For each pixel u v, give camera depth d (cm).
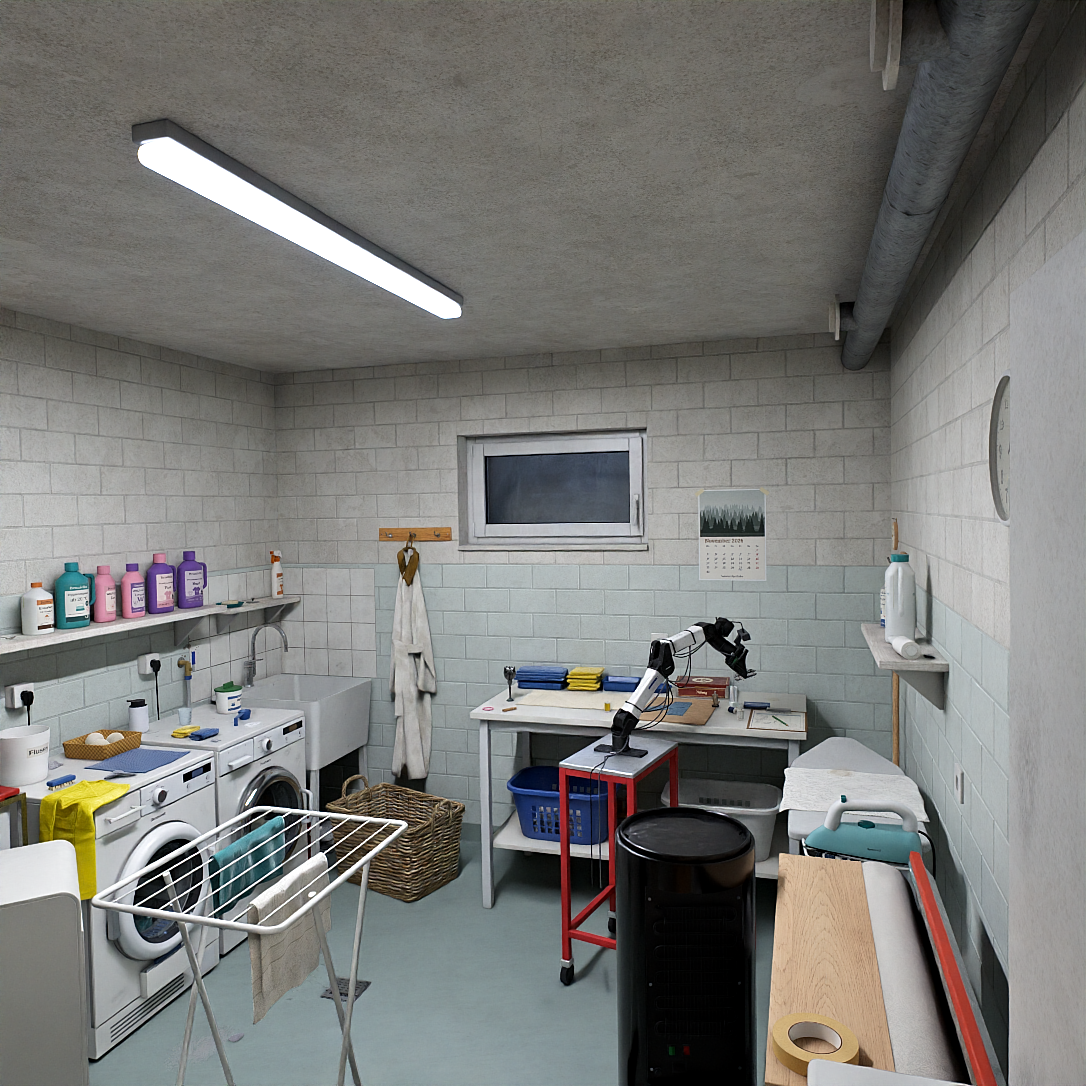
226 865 209.6
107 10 128.2
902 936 164.2
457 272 274.1
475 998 303.1
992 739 176.8
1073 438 79.3
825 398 382.6
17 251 244.4
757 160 188.6
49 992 198.2
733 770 401.5
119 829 279.3
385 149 179.4
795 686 391.4
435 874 387.3
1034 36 139.8
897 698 325.4
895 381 355.1
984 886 185.6
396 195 205.8
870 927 168.5
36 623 308.0
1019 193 152.2
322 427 462.1
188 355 404.3
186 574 384.9
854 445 379.6
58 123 164.9
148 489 379.1
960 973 150.8
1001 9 101.0
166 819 299.9
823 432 383.4
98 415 352.6
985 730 183.6
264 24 132.6
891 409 371.4
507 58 143.9
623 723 317.3
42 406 326.4
